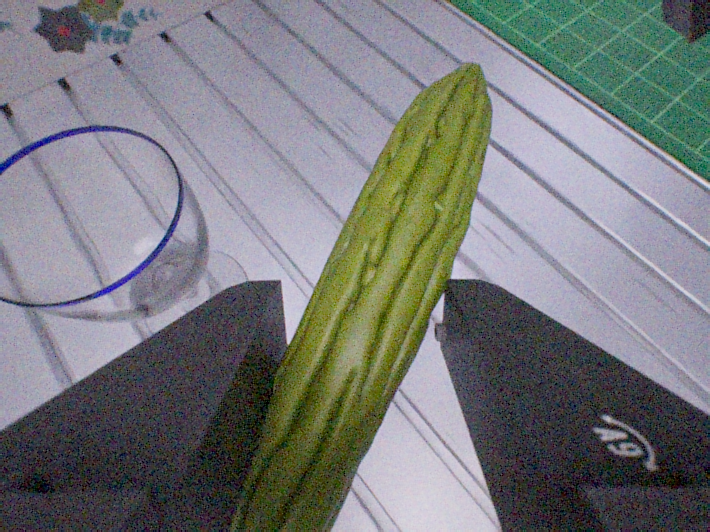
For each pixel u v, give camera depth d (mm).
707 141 365
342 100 378
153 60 394
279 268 301
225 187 345
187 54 400
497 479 68
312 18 429
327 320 94
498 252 312
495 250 312
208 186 331
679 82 398
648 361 278
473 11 438
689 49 420
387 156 116
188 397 64
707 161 354
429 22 431
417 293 97
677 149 359
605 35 426
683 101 386
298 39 426
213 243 308
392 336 93
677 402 63
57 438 57
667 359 282
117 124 357
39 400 256
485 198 336
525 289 299
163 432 57
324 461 86
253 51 404
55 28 348
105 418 60
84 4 350
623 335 285
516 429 60
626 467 51
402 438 252
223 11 430
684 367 277
